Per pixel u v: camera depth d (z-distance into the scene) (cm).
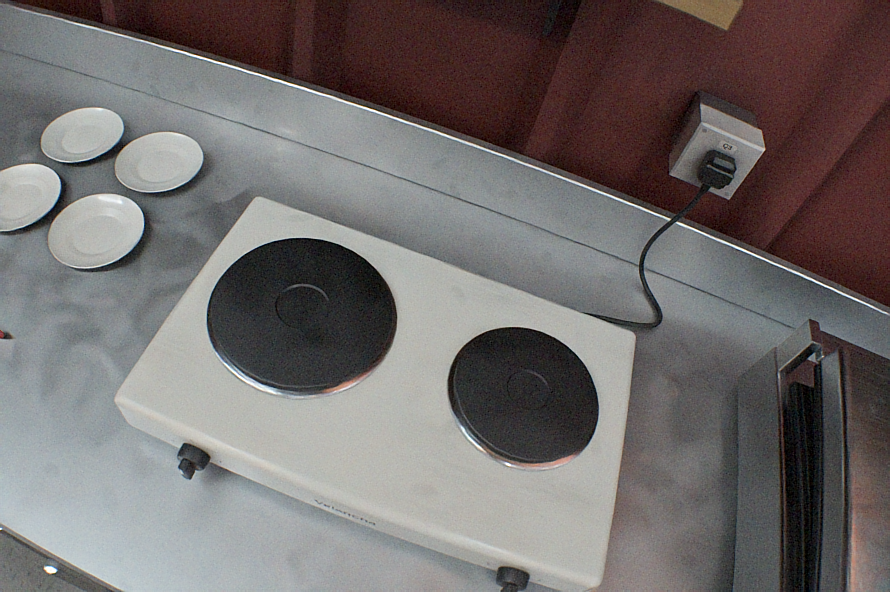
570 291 77.4
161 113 83.1
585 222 80.1
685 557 57.8
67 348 58.1
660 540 58.5
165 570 47.5
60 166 73.1
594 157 79.1
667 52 64.8
